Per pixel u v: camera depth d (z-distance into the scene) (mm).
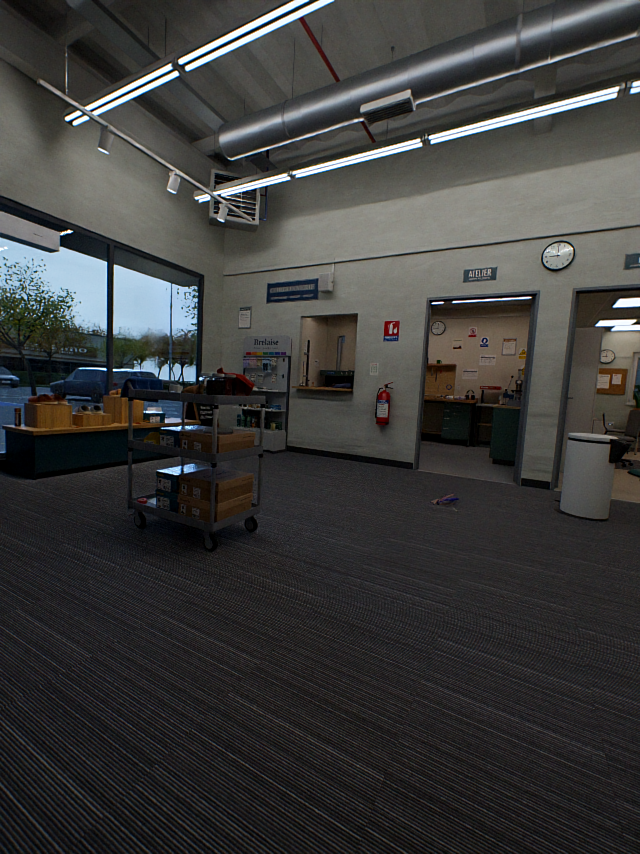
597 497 3144
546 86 3450
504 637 1547
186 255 5557
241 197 4646
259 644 1426
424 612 1695
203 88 4451
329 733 1072
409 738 1070
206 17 3629
